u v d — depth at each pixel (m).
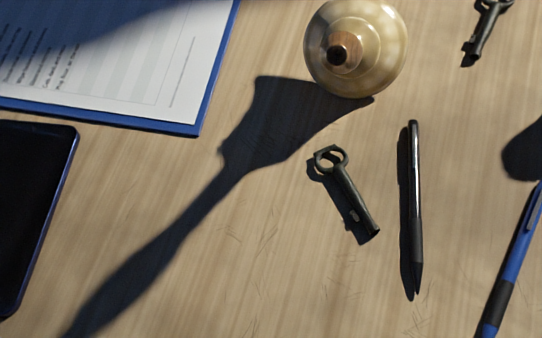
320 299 0.456
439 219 0.481
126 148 0.529
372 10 0.507
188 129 0.531
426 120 0.525
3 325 0.463
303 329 0.447
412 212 0.476
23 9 0.605
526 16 0.570
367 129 0.524
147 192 0.508
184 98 0.546
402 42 0.516
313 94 0.545
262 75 0.558
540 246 0.467
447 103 0.531
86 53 0.576
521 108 0.524
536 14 0.570
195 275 0.471
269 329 0.448
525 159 0.502
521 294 0.451
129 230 0.492
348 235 0.479
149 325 0.455
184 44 0.575
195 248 0.482
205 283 0.468
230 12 0.592
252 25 0.586
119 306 0.463
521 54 0.551
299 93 0.546
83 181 0.516
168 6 0.598
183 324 0.454
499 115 0.523
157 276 0.473
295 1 0.597
